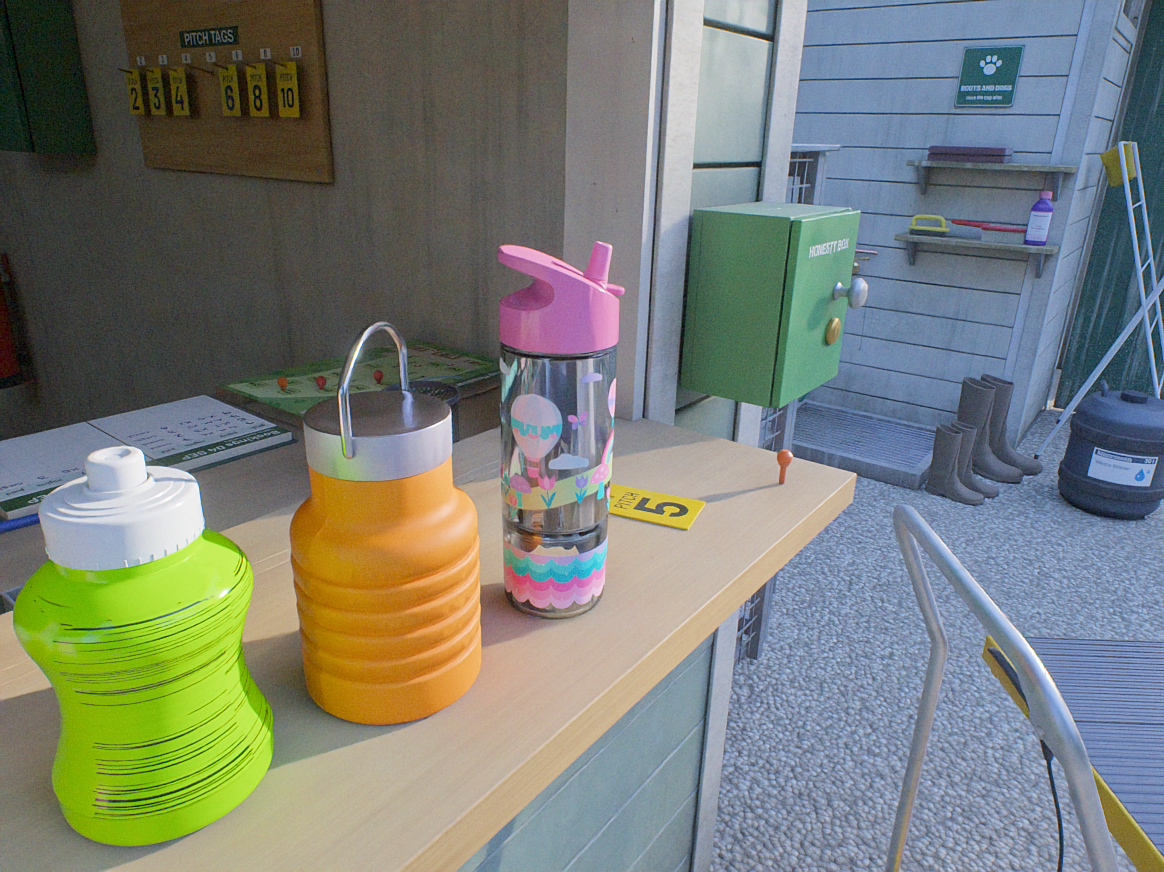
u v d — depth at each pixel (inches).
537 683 18.05
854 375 151.68
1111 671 41.26
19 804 14.51
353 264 56.74
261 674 18.11
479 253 49.17
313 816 14.43
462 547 16.29
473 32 45.00
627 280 32.85
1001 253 131.47
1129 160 126.72
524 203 46.03
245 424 38.33
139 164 70.96
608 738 39.91
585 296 17.36
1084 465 116.17
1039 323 130.55
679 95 31.15
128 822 13.33
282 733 16.37
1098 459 114.26
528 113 44.20
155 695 13.00
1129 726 37.39
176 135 64.83
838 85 139.87
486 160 46.89
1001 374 136.28
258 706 15.11
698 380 35.96
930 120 132.66
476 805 14.81
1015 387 135.21
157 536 12.67
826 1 137.37
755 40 35.40
